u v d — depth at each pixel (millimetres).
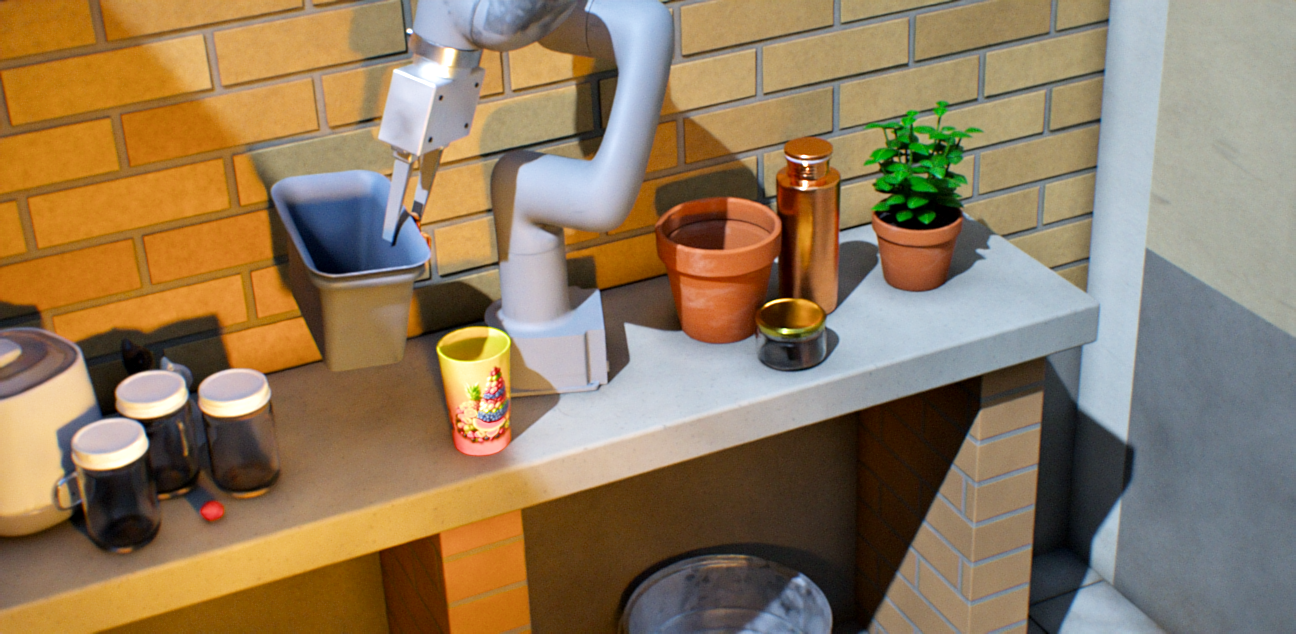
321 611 2450
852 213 2560
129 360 2110
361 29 2140
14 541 1972
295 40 2111
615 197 2068
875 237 2538
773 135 2450
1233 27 2385
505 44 1905
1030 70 2591
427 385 2229
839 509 2779
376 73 2170
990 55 2550
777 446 2675
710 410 2156
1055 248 2751
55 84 2014
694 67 2353
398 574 2367
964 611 2558
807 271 2305
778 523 2738
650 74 2078
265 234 2194
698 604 2627
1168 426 2707
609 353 2282
